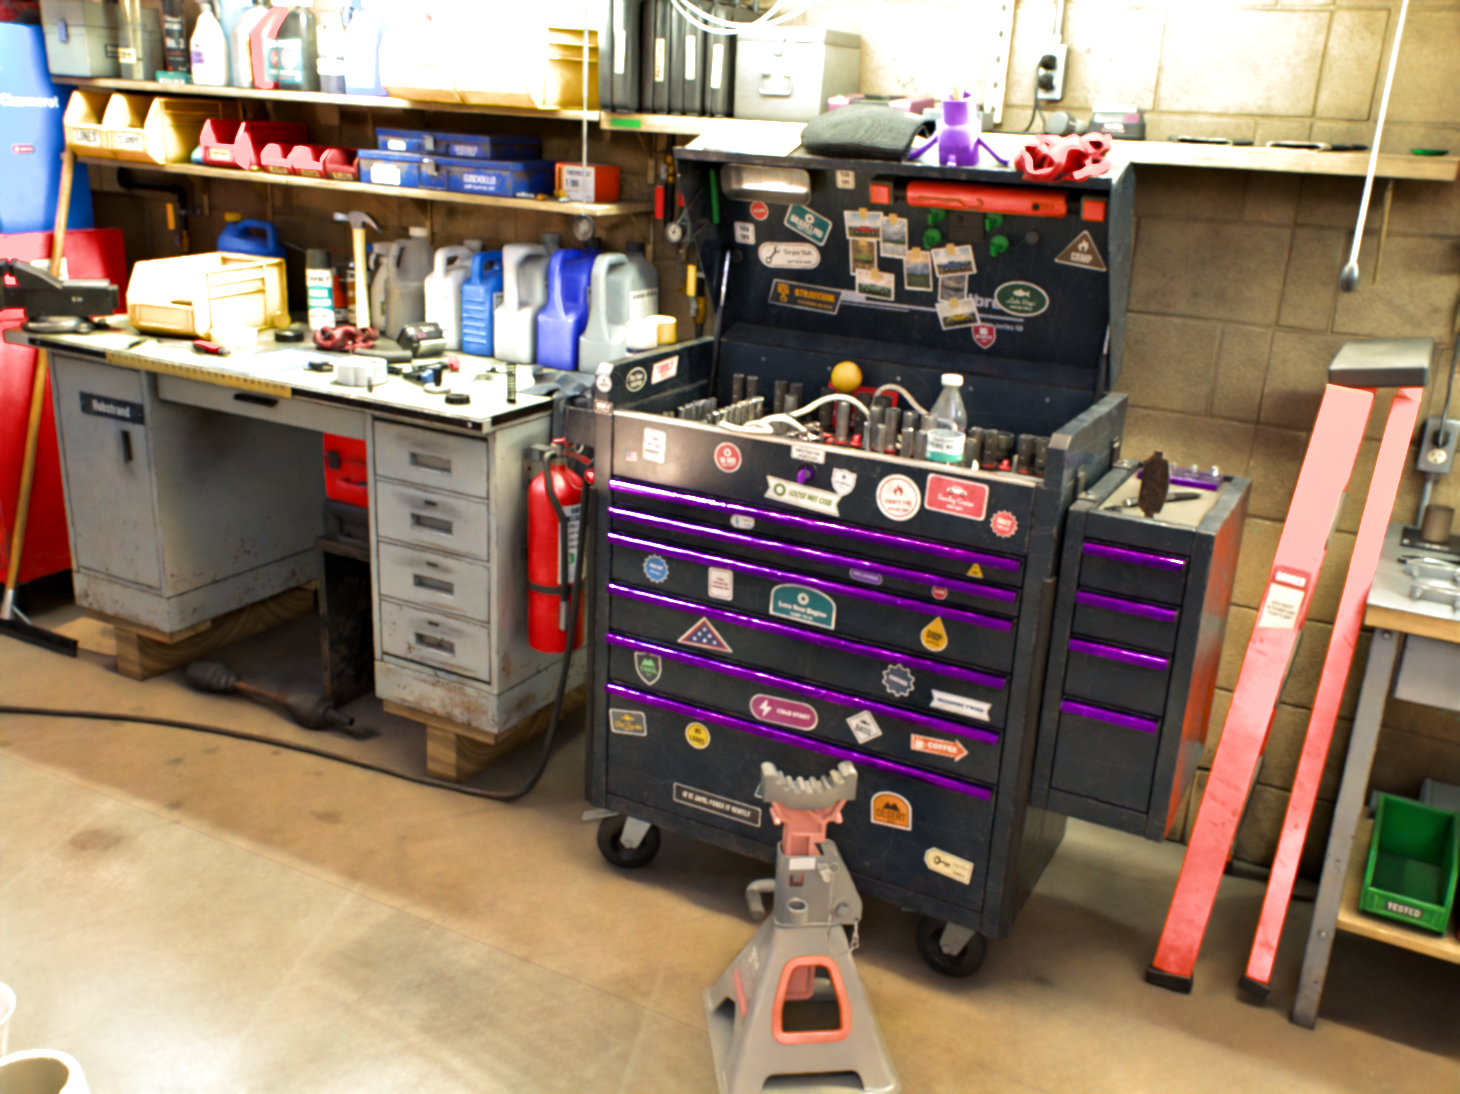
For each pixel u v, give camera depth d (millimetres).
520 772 3327
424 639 3162
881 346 2791
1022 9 2834
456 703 3135
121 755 3316
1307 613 2882
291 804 3130
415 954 2615
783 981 2307
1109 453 2473
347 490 3301
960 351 2733
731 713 2627
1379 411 2713
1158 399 2911
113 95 3741
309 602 4233
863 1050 2316
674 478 2542
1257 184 2710
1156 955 2625
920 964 2662
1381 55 2555
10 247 3794
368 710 3615
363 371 3048
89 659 3842
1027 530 2237
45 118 3867
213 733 3448
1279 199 2698
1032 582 2255
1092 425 2302
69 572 4491
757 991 2308
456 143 3281
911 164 2380
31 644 3922
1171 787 2256
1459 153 2536
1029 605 2268
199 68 3588
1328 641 2877
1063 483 2192
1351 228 2653
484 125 3548
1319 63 2604
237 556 3718
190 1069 2290
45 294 3439
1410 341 2471
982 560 2264
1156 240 2827
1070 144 2246
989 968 2662
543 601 2996
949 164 2356
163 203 4185
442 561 3041
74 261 3975
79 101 3814
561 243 3531
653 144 3321
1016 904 2512
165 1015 2416
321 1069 2303
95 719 3492
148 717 3480
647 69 2959
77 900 2735
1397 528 2689
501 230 3611
